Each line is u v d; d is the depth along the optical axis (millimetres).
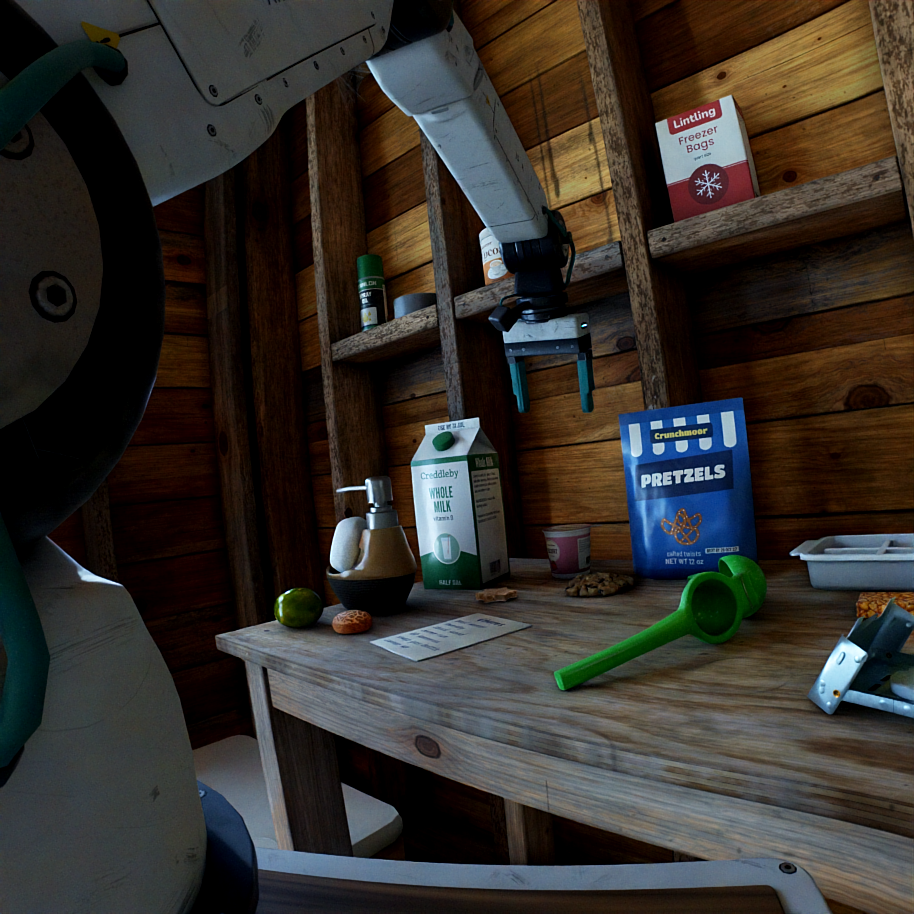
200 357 1738
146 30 156
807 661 399
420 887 174
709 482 713
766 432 907
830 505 843
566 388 1162
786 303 869
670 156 870
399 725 503
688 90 939
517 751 414
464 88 481
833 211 699
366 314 1394
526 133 1182
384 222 1498
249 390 1712
